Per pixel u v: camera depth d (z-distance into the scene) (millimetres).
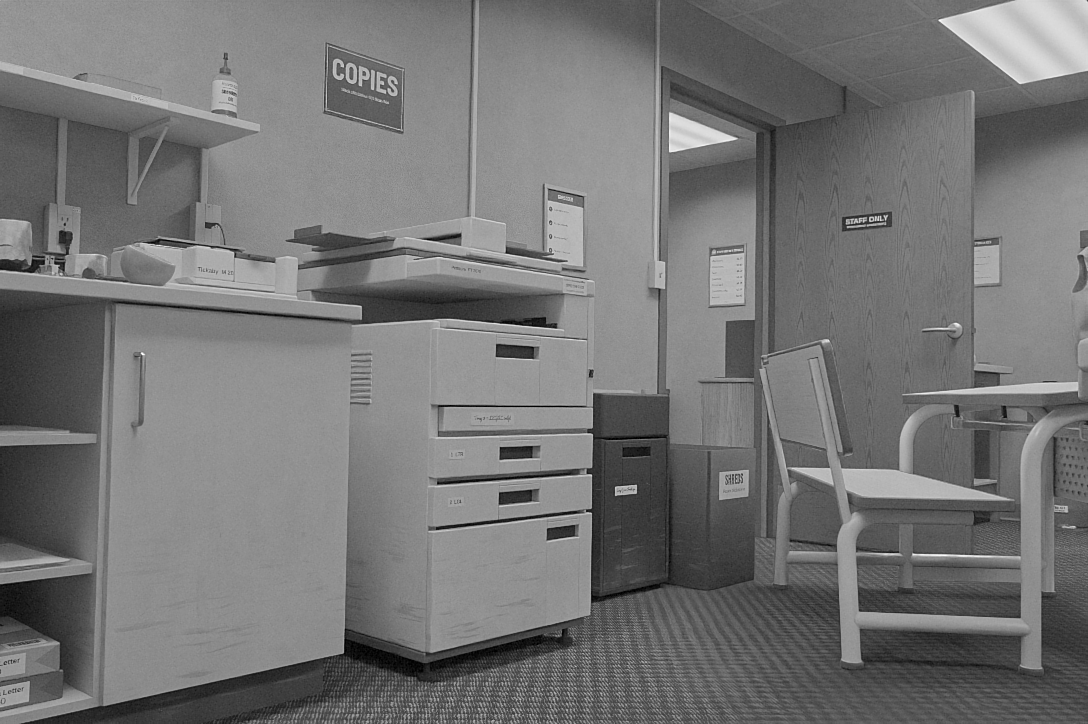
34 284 1654
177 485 1863
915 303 4297
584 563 2653
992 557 3449
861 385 4446
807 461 4606
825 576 3750
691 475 3487
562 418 2597
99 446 1782
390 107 3027
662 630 2833
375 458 2416
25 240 1669
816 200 4627
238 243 2642
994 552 4428
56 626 1887
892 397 4349
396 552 2346
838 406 2501
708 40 4369
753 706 2145
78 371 1861
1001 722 2065
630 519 3327
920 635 2825
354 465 2475
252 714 2035
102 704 1756
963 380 4150
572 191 3653
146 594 1816
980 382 5257
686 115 5956
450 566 2295
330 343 2125
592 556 3226
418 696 2176
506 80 3414
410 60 3095
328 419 2118
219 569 1925
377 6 3000
